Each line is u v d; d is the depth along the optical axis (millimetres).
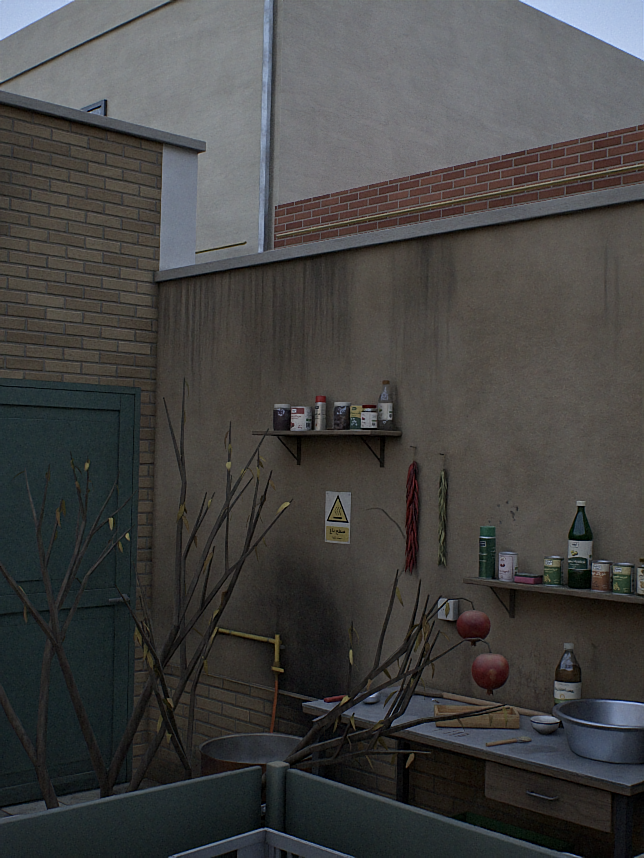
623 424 4225
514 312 4612
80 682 6103
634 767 3674
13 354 5833
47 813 2423
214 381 6046
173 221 6521
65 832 2450
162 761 6282
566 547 4391
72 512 6075
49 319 5975
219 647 5942
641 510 4157
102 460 6204
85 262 6125
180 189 6555
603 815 3551
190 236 6604
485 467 4695
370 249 5225
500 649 4607
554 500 4440
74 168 6079
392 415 5041
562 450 4420
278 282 5691
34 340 5915
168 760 6241
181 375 6264
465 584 4752
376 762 5091
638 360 4187
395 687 4920
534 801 3745
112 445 6255
